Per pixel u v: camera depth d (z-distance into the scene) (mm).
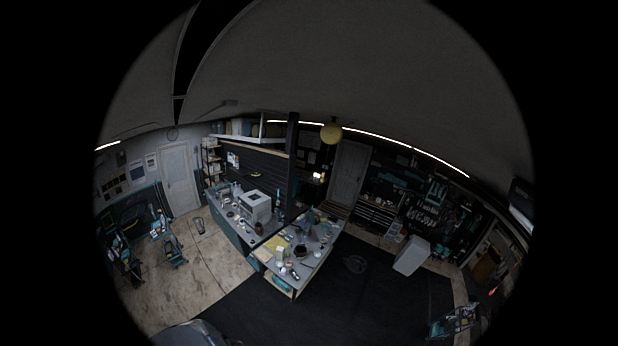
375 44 108
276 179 1713
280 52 183
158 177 1491
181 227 2024
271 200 1914
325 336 1015
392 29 52
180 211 2287
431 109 260
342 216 3792
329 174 4012
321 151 3900
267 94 593
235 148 2087
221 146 2366
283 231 1797
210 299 1073
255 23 65
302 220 2139
